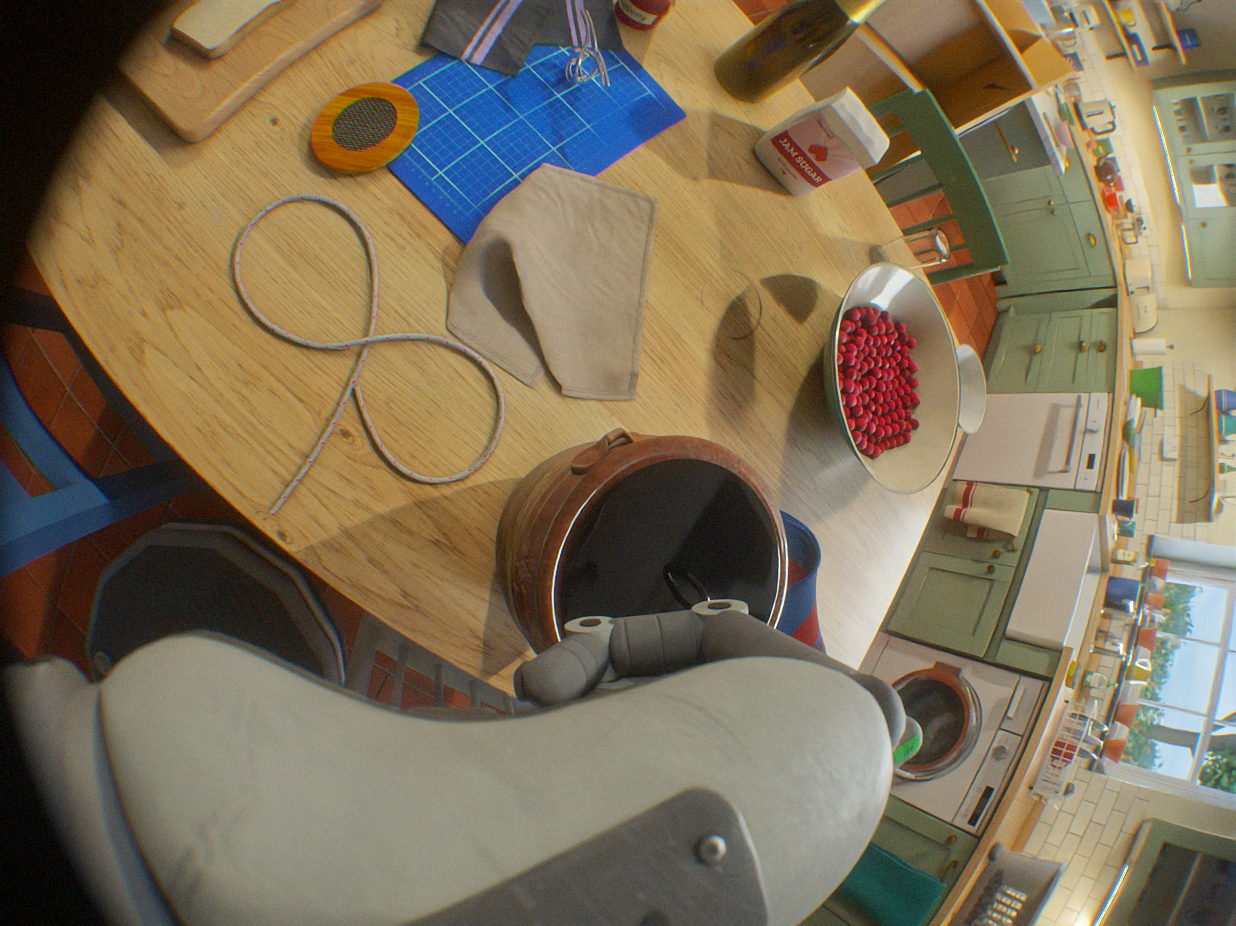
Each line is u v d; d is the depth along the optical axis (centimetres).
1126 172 183.2
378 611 30.0
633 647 11.8
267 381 22.5
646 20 34.2
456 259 31.2
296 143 19.1
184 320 16.4
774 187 51.4
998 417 220.2
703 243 46.2
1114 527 173.9
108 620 27.6
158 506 47.4
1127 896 85.3
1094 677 159.8
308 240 22.5
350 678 39.3
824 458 60.7
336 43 17.6
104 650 26.1
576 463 23.1
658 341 44.4
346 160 22.1
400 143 24.5
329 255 24.1
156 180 10.6
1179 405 200.9
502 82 29.2
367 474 29.0
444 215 29.5
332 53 17.8
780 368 54.6
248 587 50.0
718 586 26.1
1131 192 191.6
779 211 52.3
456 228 30.4
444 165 28.3
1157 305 240.5
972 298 249.2
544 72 31.3
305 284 23.2
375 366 28.4
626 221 40.3
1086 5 96.7
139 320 13.2
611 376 41.3
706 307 47.4
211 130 12.6
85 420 30.0
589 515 21.1
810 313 57.0
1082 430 181.4
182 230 14.2
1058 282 237.1
